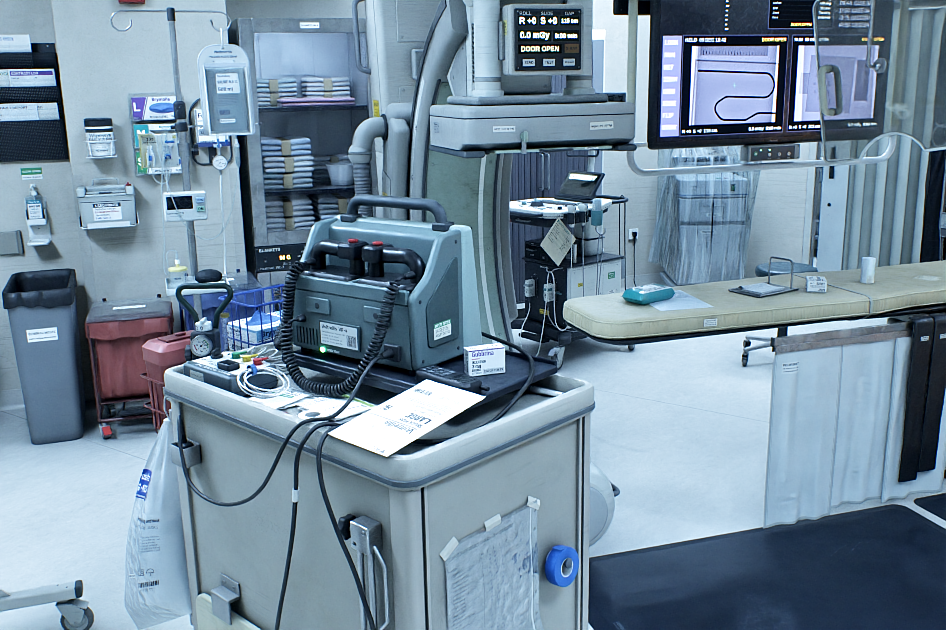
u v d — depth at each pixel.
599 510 3.145
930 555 3.343
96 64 4.677
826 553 3.370
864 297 3.551
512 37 2.972
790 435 3.460
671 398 5.059
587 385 1.716
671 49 4.198
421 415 1.498
